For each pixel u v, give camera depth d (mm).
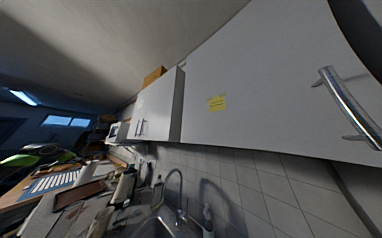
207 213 480
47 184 1129
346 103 176
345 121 196
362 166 290
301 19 283
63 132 3874
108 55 1218
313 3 280
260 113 268
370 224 333
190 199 644
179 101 651
